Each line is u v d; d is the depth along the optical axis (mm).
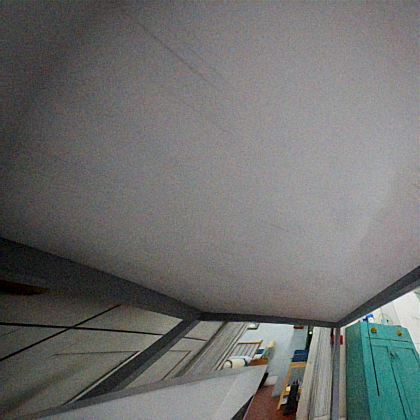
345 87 129
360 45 118
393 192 192
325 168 169
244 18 116
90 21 130
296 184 184
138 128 163
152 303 473
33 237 295
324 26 115
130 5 122
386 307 1896
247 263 339
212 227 250
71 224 267
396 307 1749
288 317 808
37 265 323
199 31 122
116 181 205
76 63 143
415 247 285
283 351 3733
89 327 501
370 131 146
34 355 459
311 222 233
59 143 184
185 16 120
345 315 769
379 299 472
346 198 198
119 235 280
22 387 477
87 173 203
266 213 221
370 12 113
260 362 3160
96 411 156
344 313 733
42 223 270
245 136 153
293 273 378
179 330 606
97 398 221
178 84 138
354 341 1188
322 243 275
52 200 236
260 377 374
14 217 265
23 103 166
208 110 145
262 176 179
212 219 237
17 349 439
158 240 284
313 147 155
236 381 188
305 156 161
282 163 167
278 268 357
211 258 325
